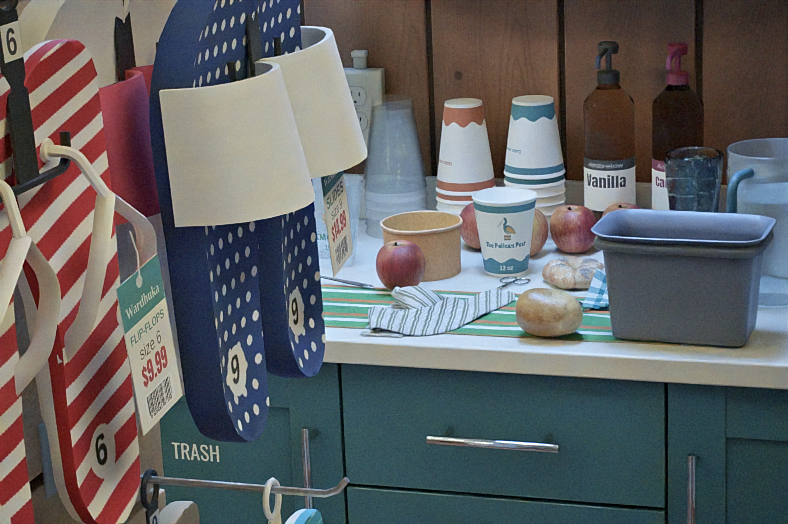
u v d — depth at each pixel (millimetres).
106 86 1090
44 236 902
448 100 2907
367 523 2565
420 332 2480
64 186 923
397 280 2634
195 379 1102
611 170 2828
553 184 2858
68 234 924
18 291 1208
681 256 2355
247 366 1153
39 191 899
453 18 2944
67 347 914
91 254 897
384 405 2511
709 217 2445
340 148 1178
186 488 2640
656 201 2832
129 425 983
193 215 1064
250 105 1062
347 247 1238
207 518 2643
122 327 974
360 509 2562
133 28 1180
